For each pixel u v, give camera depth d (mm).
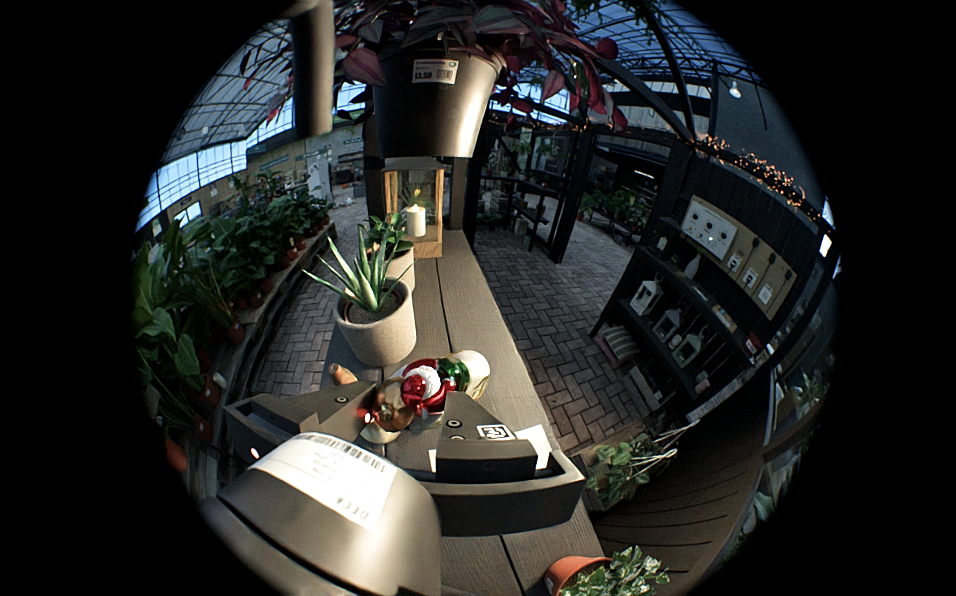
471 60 117
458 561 110
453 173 680
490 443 62
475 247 2880
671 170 930
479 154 1867
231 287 813
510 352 391
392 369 328
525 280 2370
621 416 1165
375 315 304
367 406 108
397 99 139
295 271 1756
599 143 6886
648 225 1313
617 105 5359
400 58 96
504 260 2682
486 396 315
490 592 67
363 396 104
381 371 321
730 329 549
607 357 1602
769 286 359
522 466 53
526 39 61
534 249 3093
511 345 404
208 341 632
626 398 1284
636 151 5240
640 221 3808
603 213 4691
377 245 465
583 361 1554
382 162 575
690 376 872
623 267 3200
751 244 459
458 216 808
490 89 175
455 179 698
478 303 490
